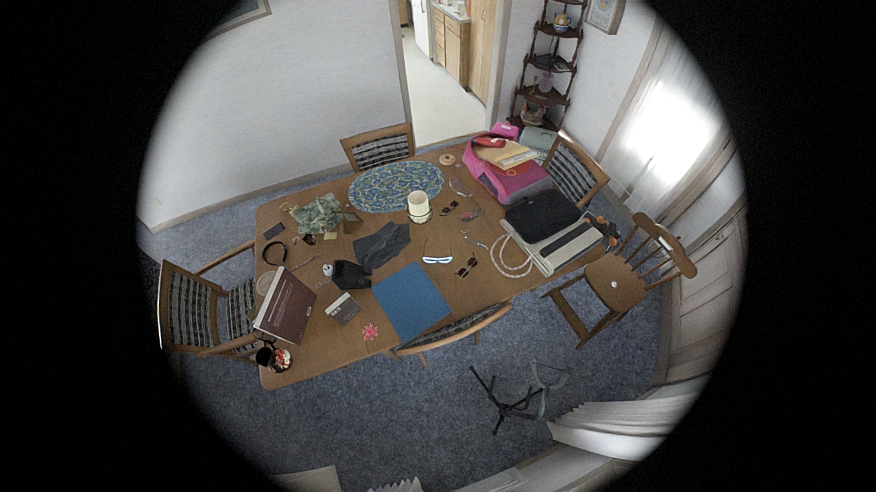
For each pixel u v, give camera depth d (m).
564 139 1.638
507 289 1.184
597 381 1.577
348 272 1.151
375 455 1.397
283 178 2.536
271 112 2.006
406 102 2.355
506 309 1.021
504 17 2.010
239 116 1.925
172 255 2.200
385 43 1.912
